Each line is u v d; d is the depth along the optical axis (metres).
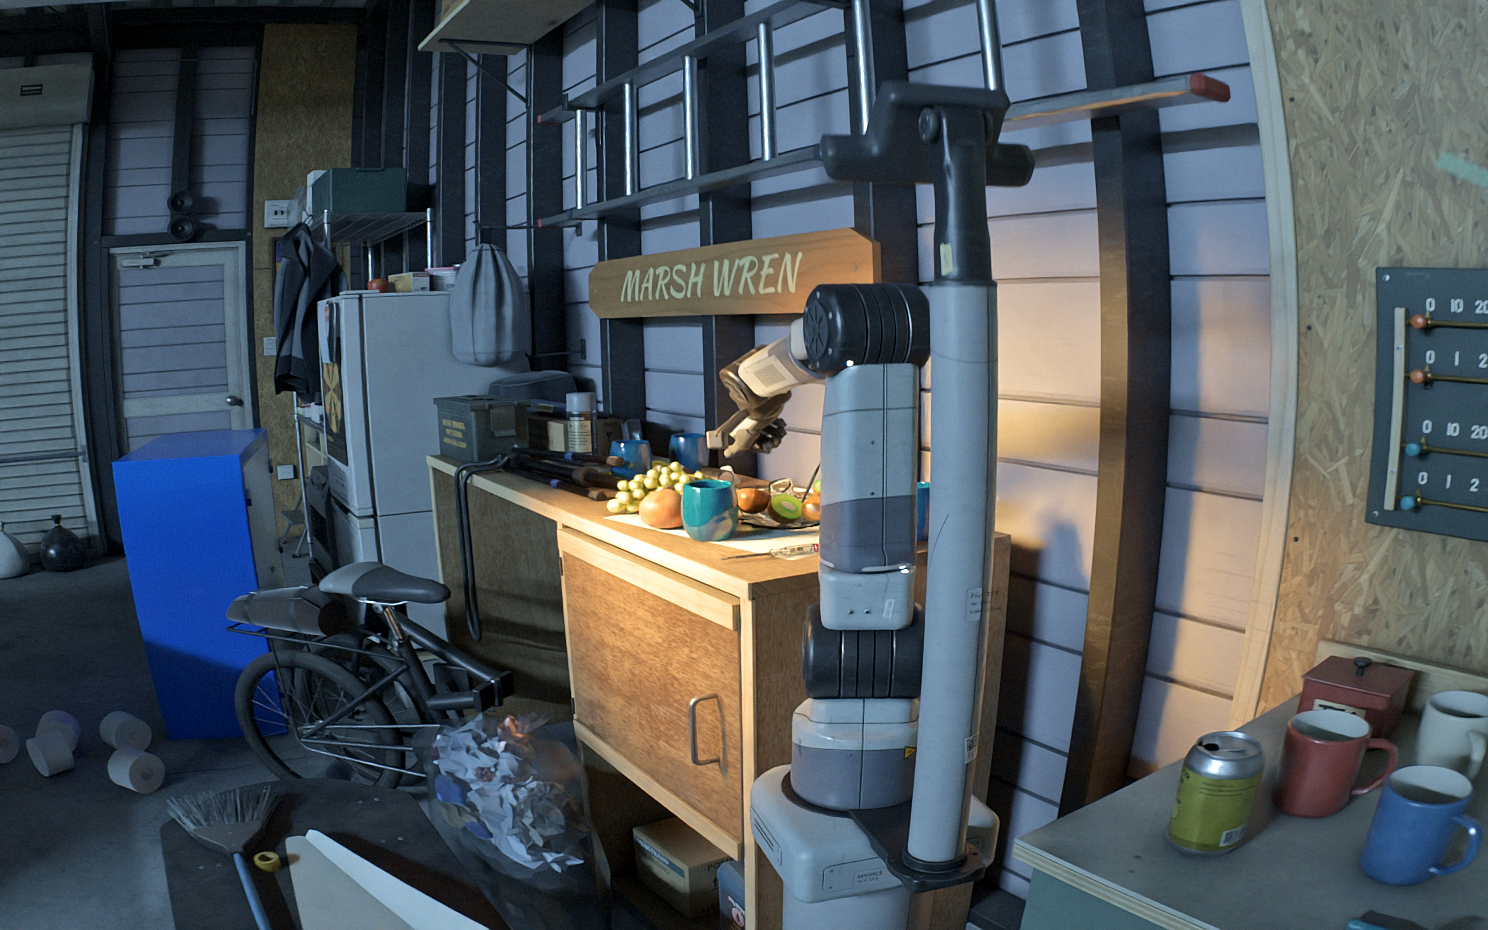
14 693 2.756
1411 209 0.848
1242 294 1.160
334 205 3.722
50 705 2.696
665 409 2.535
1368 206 0.894
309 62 5.074
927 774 0.801
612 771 1.833
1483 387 0.794
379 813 1.697
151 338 4.960
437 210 3.789
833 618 0.942
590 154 2.764
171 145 4.852
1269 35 0.946
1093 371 1.396
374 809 1.712
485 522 2.531
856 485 0.911
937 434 0.759
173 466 2.469
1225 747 0.669
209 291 5.096
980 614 0.772
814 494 1.616
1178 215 1.226
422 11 4.065
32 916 1.490
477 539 2.526
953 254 0.728
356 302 2.703
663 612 1.416
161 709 2.531
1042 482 1.506
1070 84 1.339
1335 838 0.649
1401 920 0.506
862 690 0.946
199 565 2.528
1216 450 1.225
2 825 1.856
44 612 3.737
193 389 5.127
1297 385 1.014
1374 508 0.922
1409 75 0.806
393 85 4.541
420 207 4.235
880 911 0.936
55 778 2.177
